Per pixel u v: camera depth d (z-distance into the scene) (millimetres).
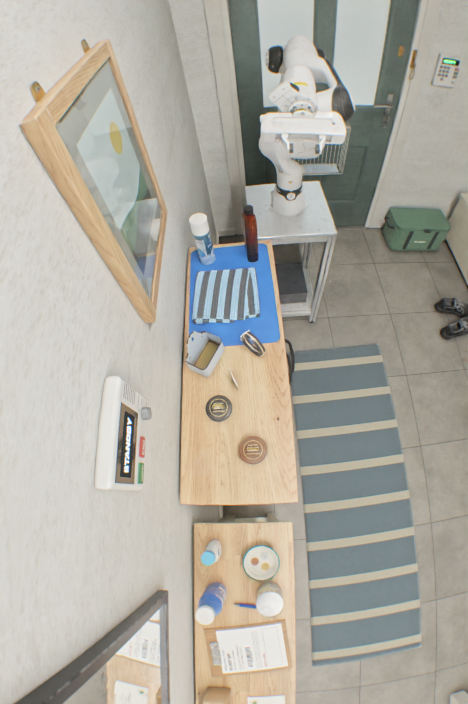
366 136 1633
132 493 533
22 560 243
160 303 809
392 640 1171
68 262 386
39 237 322
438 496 1467
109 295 510
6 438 257
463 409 1642
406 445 1622
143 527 560
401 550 1381
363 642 1198
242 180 1983
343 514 1521
